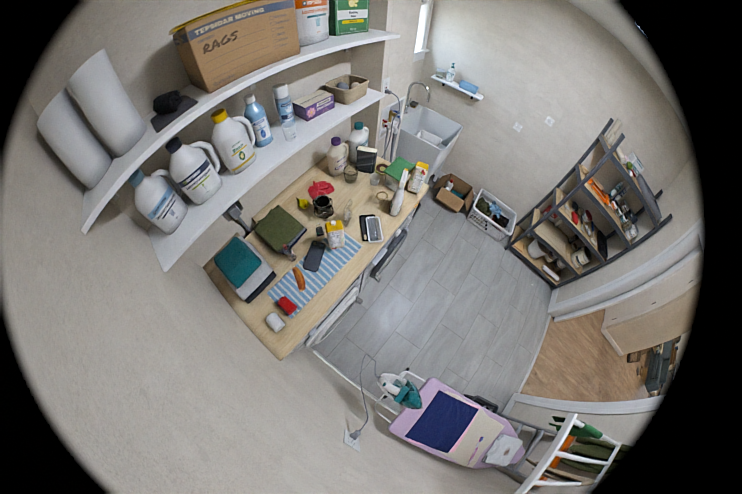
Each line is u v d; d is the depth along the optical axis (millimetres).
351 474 301
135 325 254
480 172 2009
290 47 444
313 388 794
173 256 570
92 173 246
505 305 1732
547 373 1302
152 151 315
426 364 1539
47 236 95
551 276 1701
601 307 921
